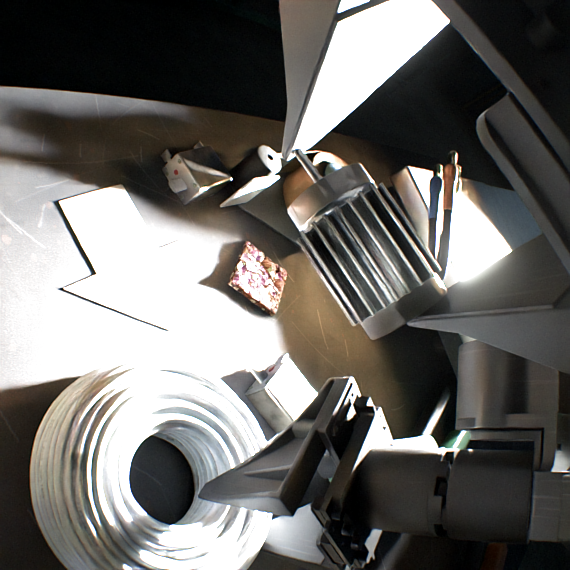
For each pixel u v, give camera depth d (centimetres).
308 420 30.3
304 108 12.2
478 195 86.6
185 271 42.7
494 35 6.2
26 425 28.0
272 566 36.4
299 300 52.1
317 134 14.7
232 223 49.4
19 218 32.9
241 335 44.4
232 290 45.8
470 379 26.3
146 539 25.1
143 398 28.9
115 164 41.4
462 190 80.0
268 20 235.3
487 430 25.5
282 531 32.9
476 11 6.2
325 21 8.9
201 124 52.1
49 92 38.7
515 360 24.9
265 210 53.5
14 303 30.5
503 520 22.3
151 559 24.9
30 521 25.5
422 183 66.6
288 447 30.5
